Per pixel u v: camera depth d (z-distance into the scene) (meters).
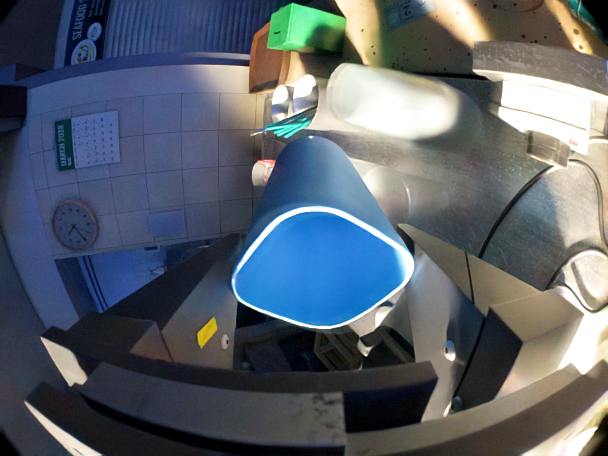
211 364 0.075
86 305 2.595
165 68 0.991
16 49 0.785
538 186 0.213
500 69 0.128
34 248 0.950
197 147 1.241
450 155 0.330
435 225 0.374
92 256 2.681
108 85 0.888
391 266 0.109
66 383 1.122
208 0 2.078
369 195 0.112
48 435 0.608
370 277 0.119
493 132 0.258
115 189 1.115
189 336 0.064
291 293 0.127
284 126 0.443
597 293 0.139
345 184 0.101
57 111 0.794
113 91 0.915
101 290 2.896
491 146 0.266
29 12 0.711
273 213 0.083
